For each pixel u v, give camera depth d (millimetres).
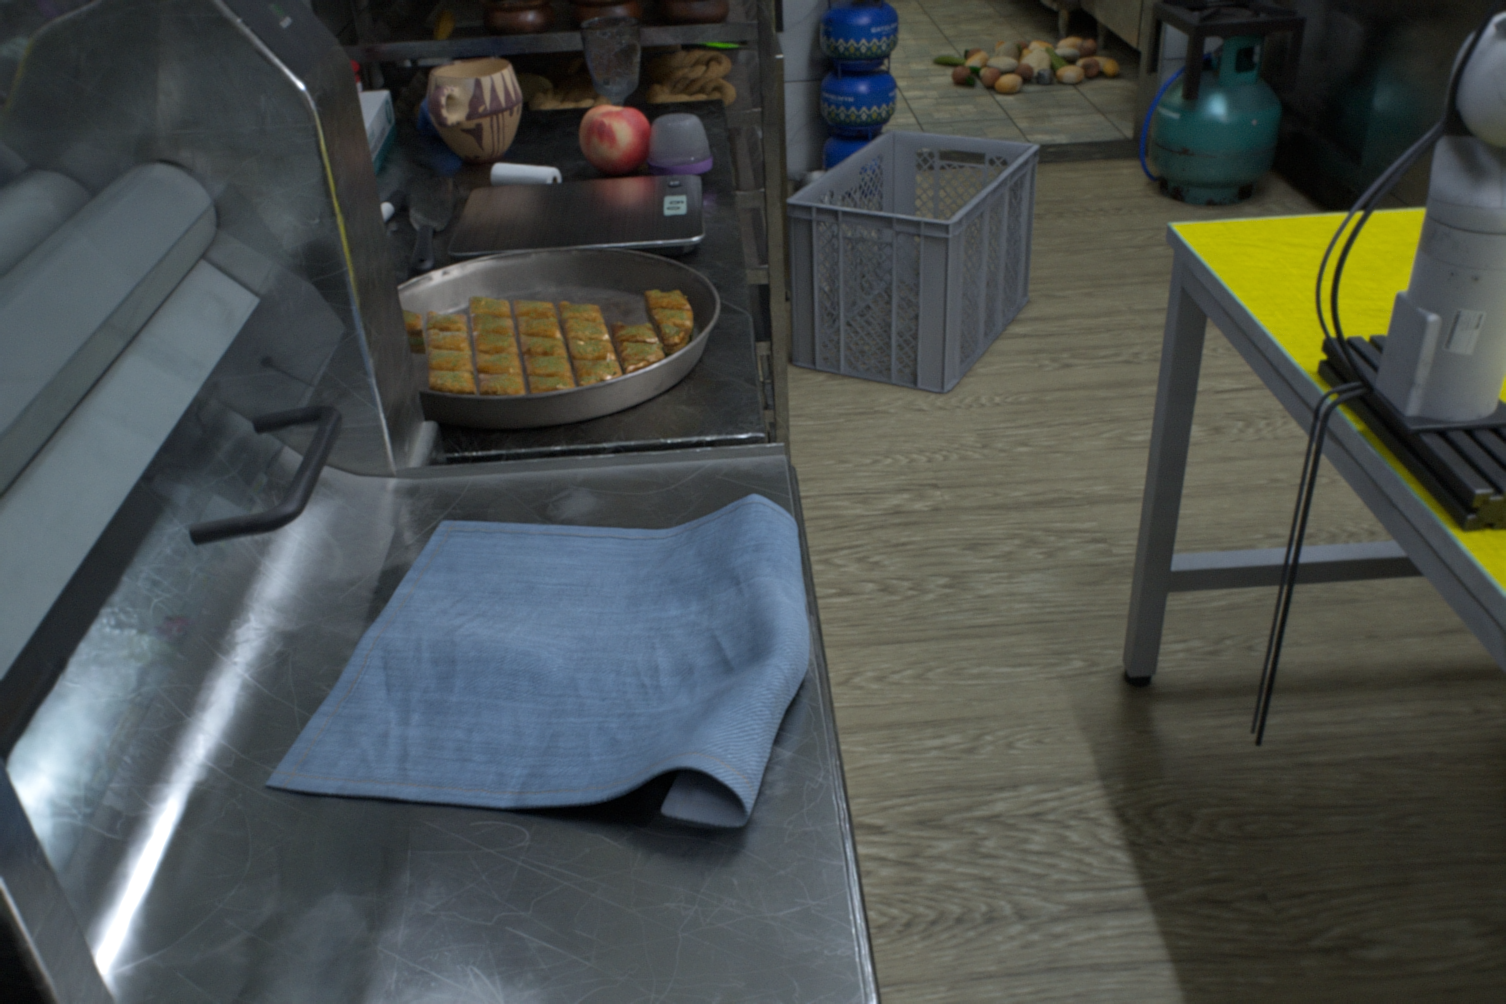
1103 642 2178
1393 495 1178
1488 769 1891
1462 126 1052
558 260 1320
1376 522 2444
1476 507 1081
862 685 2112
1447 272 1102
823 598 2319
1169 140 3865
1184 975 1616
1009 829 1834
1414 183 3257
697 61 2291
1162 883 1740
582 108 1915
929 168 4333
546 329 1166
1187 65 3700
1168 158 3890
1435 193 1097
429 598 756
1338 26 3658
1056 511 2526
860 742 1999
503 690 679
